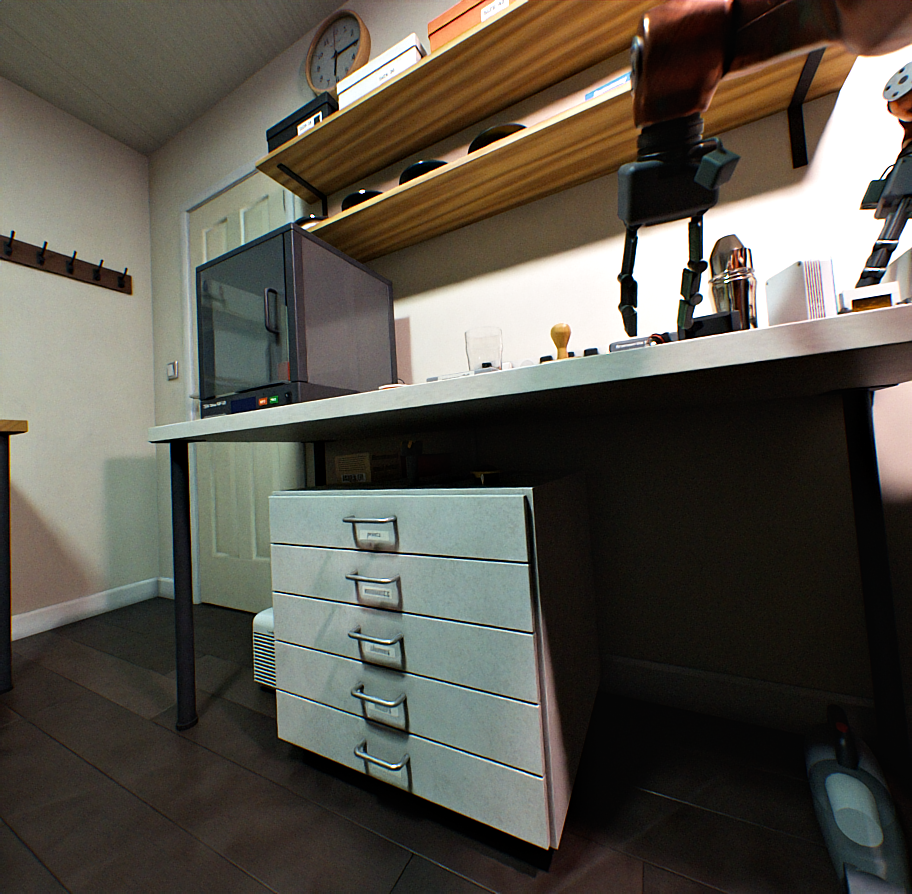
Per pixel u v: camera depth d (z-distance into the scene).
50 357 1.800
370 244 1.348
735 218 0.937
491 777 0.629
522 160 1.000
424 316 1.345
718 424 0.948
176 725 1.005
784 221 0.894
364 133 1.272
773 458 0.898
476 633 0.644
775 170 0.903
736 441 0.931
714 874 0.594
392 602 0.724
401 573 0.715
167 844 0.696
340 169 1.423
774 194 0.903
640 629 1.022
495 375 0.577
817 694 0.850
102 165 2.031
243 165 1.796
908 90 0.552
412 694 0.701
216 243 1.920
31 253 1.756
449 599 0.668
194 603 1.938
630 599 1.034
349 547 0.774
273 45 1.670
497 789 0.624
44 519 1.743
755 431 0.914
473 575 0.648
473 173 1.036
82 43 1.617
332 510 0.796
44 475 1.754
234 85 1.835
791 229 0.888
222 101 1.900
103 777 0.859
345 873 0.628
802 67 0.792
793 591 0.879
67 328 1.861
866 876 0.510
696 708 0.951
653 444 1.013
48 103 1.861
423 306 1.347
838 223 0.851
